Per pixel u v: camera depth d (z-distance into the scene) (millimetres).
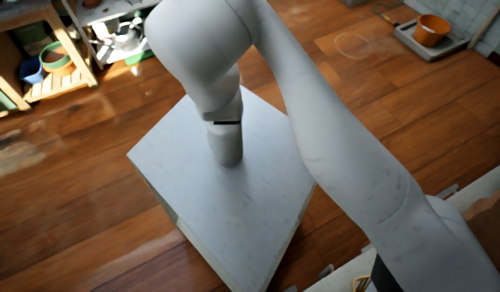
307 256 1261
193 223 692
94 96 2001
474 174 1453
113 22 2219
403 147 1580
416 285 227
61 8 2201
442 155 1533
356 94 1852
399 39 2173
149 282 1237
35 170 1642
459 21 2093
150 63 2194
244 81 1999
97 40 2320
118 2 2023
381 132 1652
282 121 874
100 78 2120
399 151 1565
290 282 1202
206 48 223
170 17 228
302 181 744
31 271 1297
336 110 243
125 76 2116
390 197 229
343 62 2057
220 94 358
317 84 247
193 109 929
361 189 230
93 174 1599
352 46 2166
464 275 214
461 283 214
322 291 593
